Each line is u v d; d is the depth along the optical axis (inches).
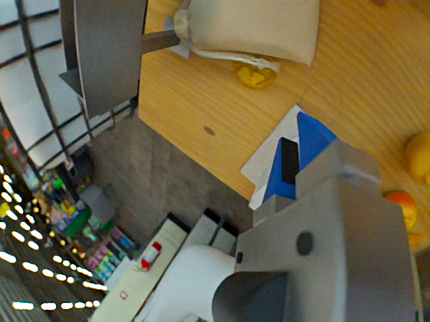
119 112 47.54
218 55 10.40
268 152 13.68
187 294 6.31
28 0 14.74
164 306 6.28
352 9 6.42
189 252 7.49
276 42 7.94
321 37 8.12
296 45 7.60
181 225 110.19
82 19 3.82
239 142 15.14
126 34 5.79
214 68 12.42
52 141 30.96
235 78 12.15
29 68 20.42
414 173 6.98
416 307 14.63
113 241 254.44
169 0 10.59
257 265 2.58
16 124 22.75
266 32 7.81
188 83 14.17
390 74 7.02
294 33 7.21
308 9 6.32
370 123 9.09
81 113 35.76
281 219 2.31
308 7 6.28
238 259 3.34
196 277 6.55
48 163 30.78
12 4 12.58
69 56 7.29
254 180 16.00
